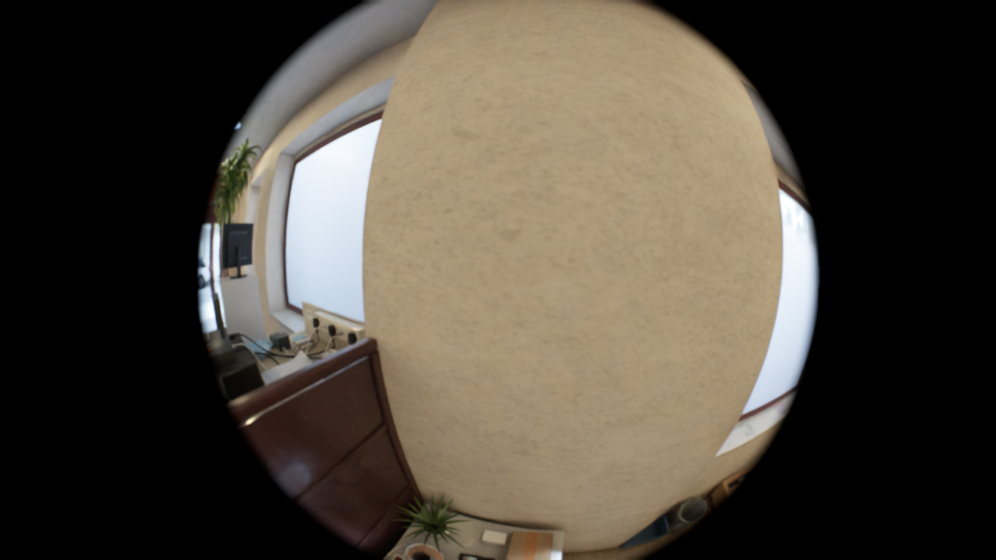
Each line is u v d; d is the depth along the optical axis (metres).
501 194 0.497
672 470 0.461
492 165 0.493
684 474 0.448
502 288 0.520
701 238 0.405
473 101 0.482
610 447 0.505
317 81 0.790
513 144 0.478
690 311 0.429
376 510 0.415
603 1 0.303
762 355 0.358
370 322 0.621
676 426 0.454
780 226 0.302
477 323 0.542
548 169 0.469
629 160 0.426
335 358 0.448
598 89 0.412
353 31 0.460
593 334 0.487
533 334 0.516
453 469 0.639
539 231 0.489
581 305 0.487
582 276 0.480
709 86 0.302
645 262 0.446
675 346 0.445
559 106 0.442
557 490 0.561
